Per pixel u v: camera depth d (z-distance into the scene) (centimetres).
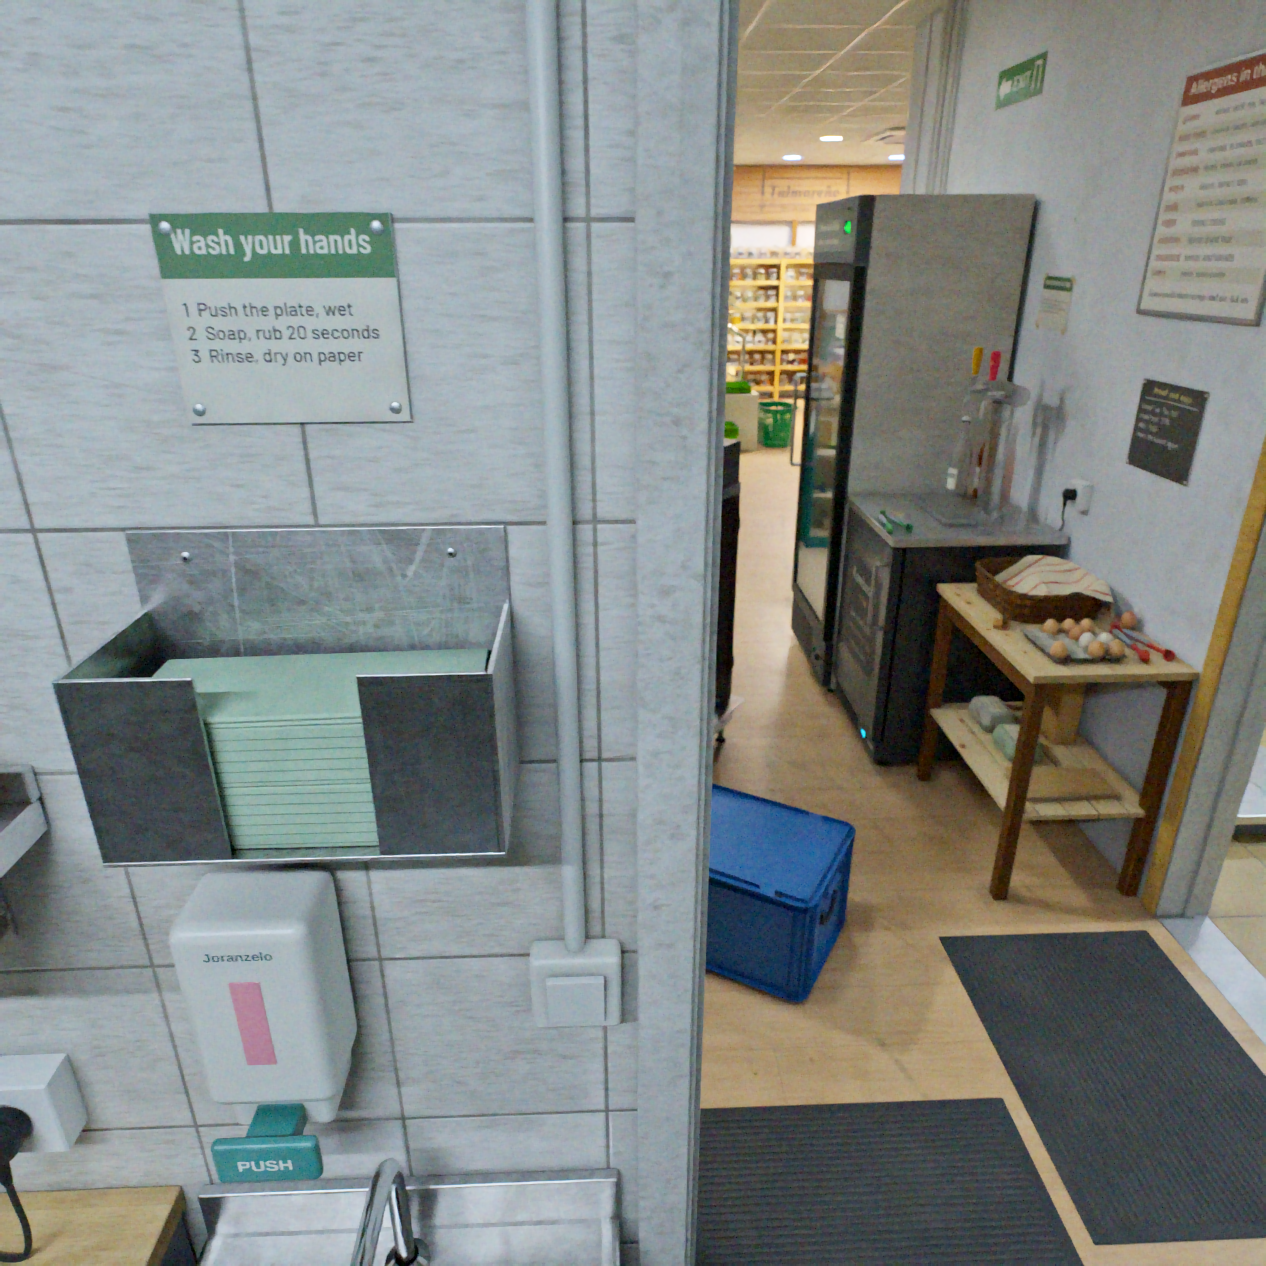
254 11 52.6
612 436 63.0
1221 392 229.4
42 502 63.3
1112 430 278.2
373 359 60.0
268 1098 74.7
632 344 60.6
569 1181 90.5
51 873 75.4
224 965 69.1
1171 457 249.1
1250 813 289.0
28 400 60.6
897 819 306.8
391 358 60.0
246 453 62.5
